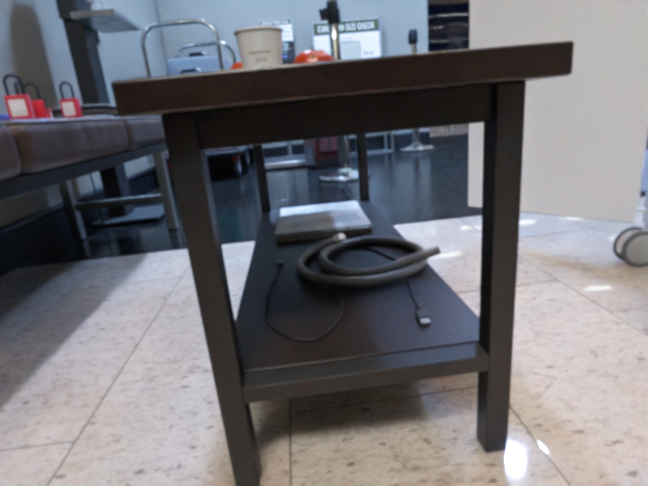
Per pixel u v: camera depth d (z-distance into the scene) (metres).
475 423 0.537
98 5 2.269
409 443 0.516
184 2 3.371
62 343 0.846
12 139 0.677
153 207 2.062
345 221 0.976
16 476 0.520
